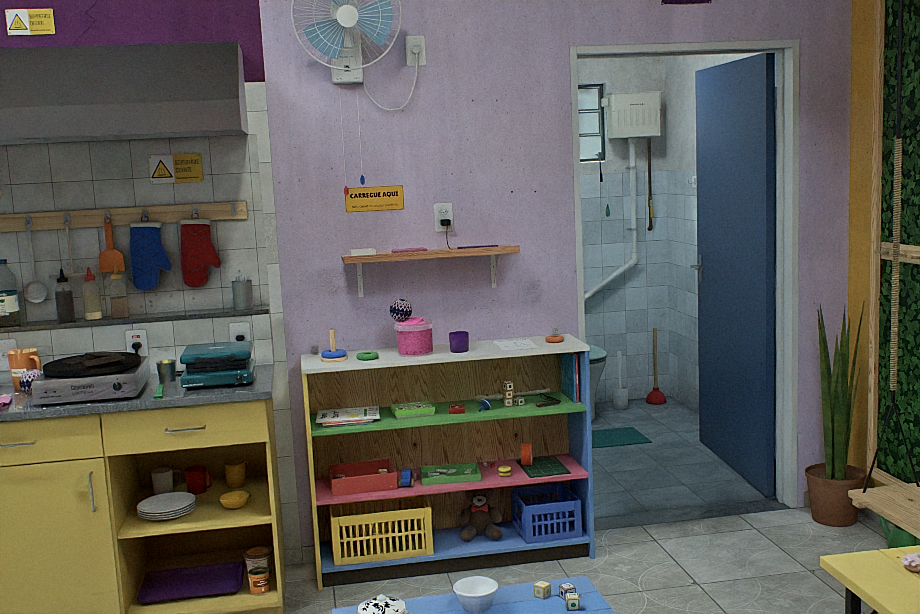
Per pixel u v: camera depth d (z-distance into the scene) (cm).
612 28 409.5
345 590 391.7
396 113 399.7
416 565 400.7
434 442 421.5
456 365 418.2
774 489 482.0
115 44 378.1
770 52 432.5
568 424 430.0
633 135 626.6
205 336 385.6
